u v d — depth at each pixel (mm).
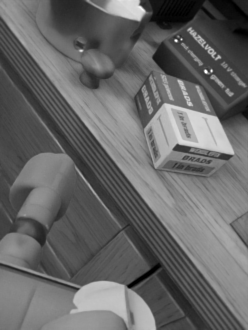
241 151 345
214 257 237
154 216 238
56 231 356
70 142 278
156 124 268
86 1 260
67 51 294
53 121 285
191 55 350
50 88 273
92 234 311
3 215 423
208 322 235
